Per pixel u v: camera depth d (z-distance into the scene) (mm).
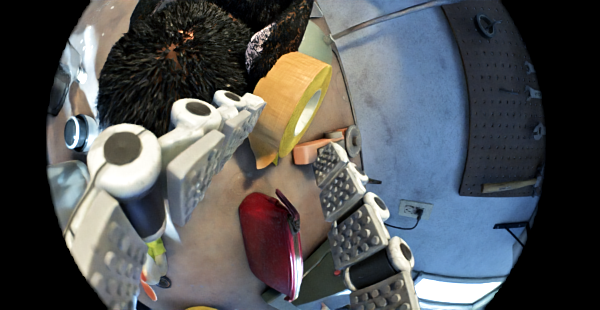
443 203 248
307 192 273
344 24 296
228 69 90
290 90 110
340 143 257
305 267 245
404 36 206
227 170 178
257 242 154
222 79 85
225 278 156
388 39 239
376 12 219
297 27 109
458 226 199
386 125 340
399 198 369
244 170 194
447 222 235
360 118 393
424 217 301
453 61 144
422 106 247
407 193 343
